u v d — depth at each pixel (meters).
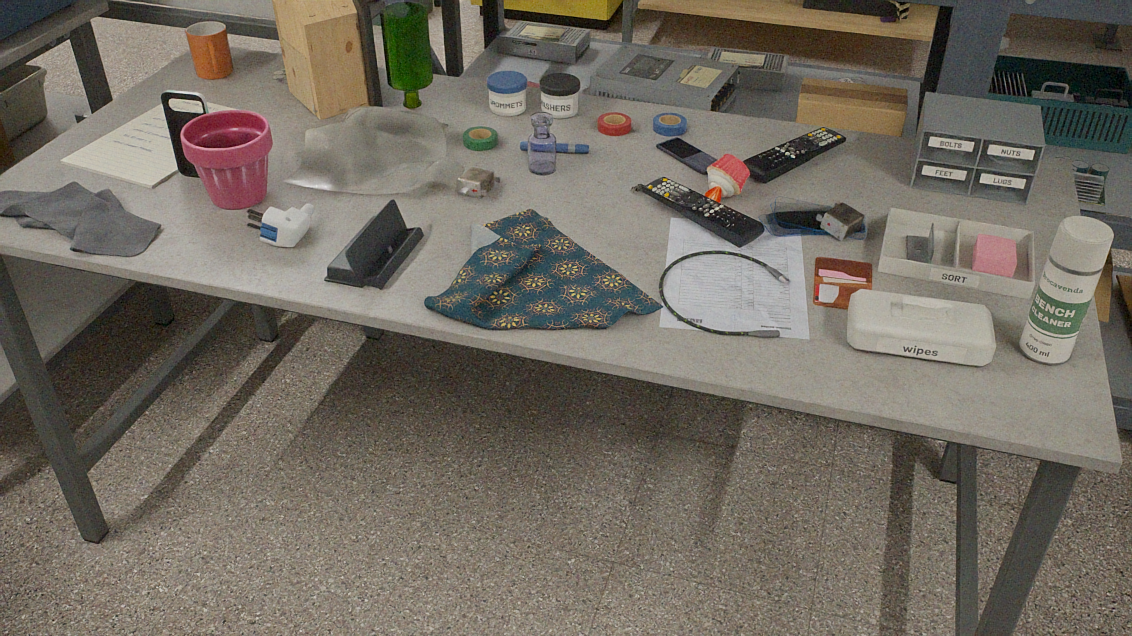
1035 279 1.570
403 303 1.514
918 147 1.747
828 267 1.585
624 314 1.495
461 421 2.452
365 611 2.019
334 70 1.951
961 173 1.743
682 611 2.022
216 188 1.687
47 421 1.940
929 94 1.829
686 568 2.106
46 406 1.927
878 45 4.274
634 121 1.987
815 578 2.087
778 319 1.486
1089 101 2.250
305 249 1.627
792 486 2.289
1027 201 1.739
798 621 2.004
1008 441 1.291
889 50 4.233
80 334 2.428
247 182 1.690
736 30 4.397
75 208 1.693
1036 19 4.511
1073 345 1.396
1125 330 2.499
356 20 1.926
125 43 4.259
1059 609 2.029
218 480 2.296
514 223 1.689
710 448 2.383
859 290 1.462
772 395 1.359
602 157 1.872
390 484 2.289
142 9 2.314
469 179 1.747
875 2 3.990
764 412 2.482
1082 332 1.465
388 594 2.051
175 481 2.293
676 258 1.611
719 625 1.996
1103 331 2.495
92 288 2.535
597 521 2.205
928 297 1.531
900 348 1.400
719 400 2.515
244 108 2.025
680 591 2.060
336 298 1.523
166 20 2.310
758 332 1.448
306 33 1.882
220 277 1.565
